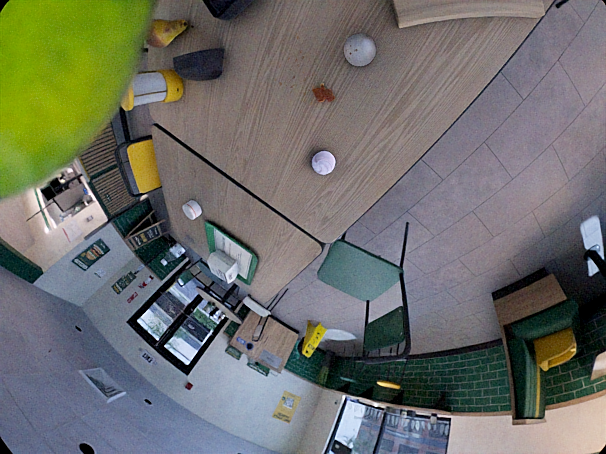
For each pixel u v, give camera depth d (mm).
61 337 983
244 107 298
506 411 670
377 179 286
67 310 1521
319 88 227
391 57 168
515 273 854
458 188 799
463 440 786
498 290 993
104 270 2517
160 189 2392
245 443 2015
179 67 211
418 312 1582
